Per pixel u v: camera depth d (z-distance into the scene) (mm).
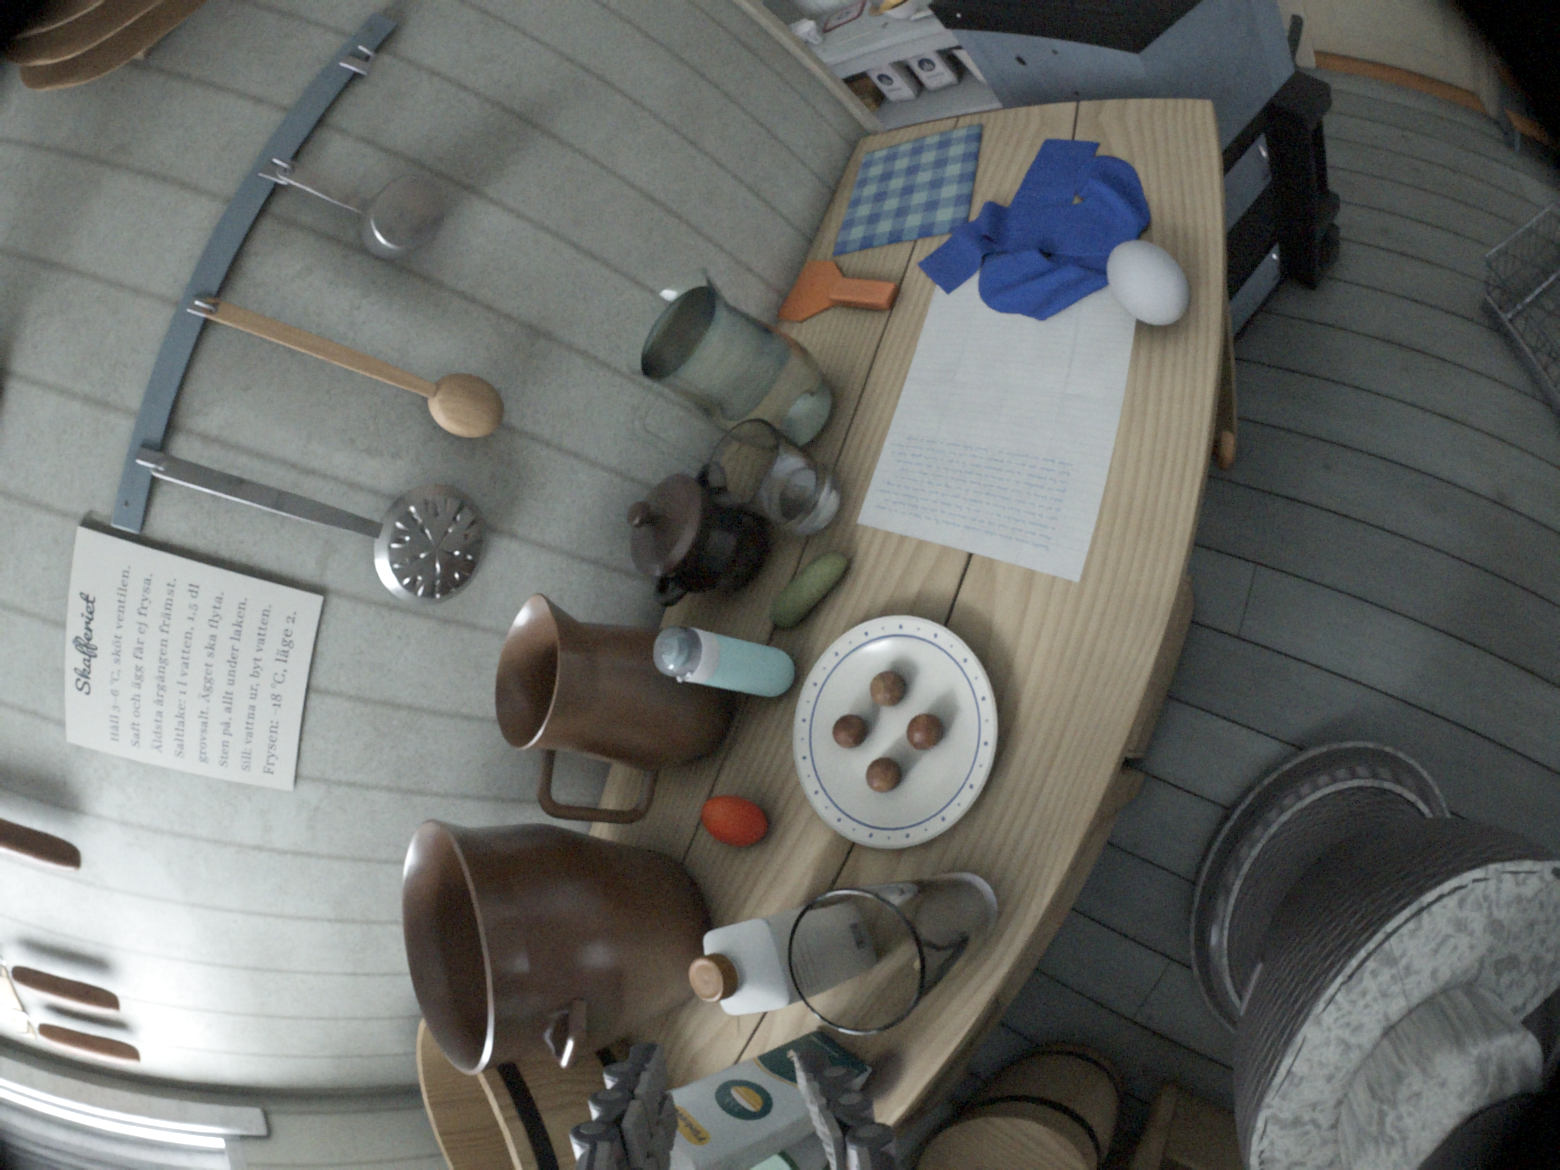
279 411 363
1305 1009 211
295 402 370
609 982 402
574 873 445
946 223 520
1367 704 628
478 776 585
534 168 430
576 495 578
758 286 641
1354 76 466
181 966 349
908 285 544
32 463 198
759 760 545
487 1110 575
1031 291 435
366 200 333
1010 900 360
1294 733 730
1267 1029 249
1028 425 430
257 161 256
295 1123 410
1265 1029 252
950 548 460
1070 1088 663
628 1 394
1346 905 245
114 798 299
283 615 406
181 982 346
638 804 549
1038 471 418
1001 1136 600
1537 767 278
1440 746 487
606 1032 400
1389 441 629
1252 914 573
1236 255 702
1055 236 428
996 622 421
